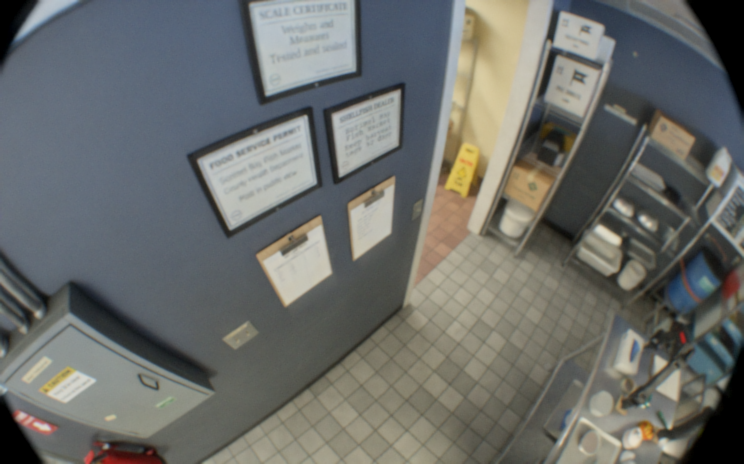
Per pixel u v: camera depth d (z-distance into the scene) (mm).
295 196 706
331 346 1584
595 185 2140
